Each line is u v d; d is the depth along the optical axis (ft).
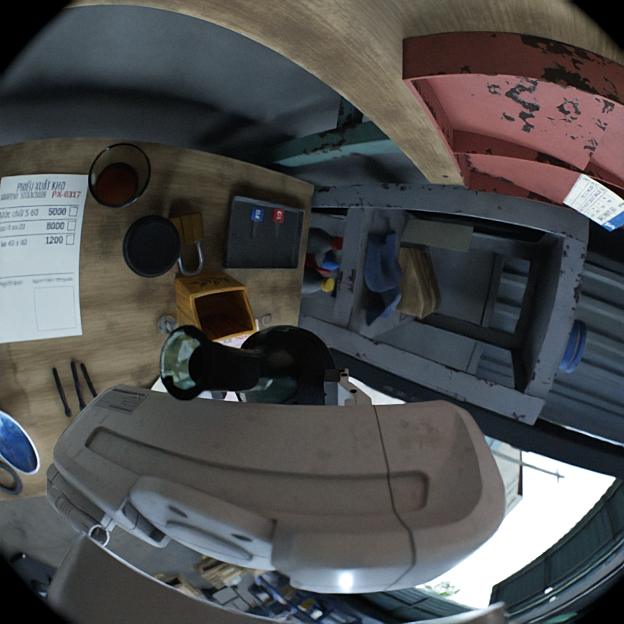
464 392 1.220
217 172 1.046
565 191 0.434
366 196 1.487
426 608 3.783
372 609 4.885
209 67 0.705
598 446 1.444
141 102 0.860
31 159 0.318
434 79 0.312
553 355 0.880
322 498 0.203
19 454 0.366
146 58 0.483
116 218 0.752
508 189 0.658
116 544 2.508
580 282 0.748
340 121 1.012
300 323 2.025
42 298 0.552
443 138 0.457
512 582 3.829
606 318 1.650
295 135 1.628
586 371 1.859
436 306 2.417
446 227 1.856
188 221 0.974
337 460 0.243
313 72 0.413
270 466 0.236
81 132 0.903
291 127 1.486
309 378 0.481
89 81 0.429
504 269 2.614
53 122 0.564
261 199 1.298
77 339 0.721
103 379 0.846
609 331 1.619
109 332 0.847
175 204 0.945
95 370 0.808
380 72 0.380
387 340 3.531
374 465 0.231
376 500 0.195
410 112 0.536
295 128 1.500
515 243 2.044
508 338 2.244
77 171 0.532
